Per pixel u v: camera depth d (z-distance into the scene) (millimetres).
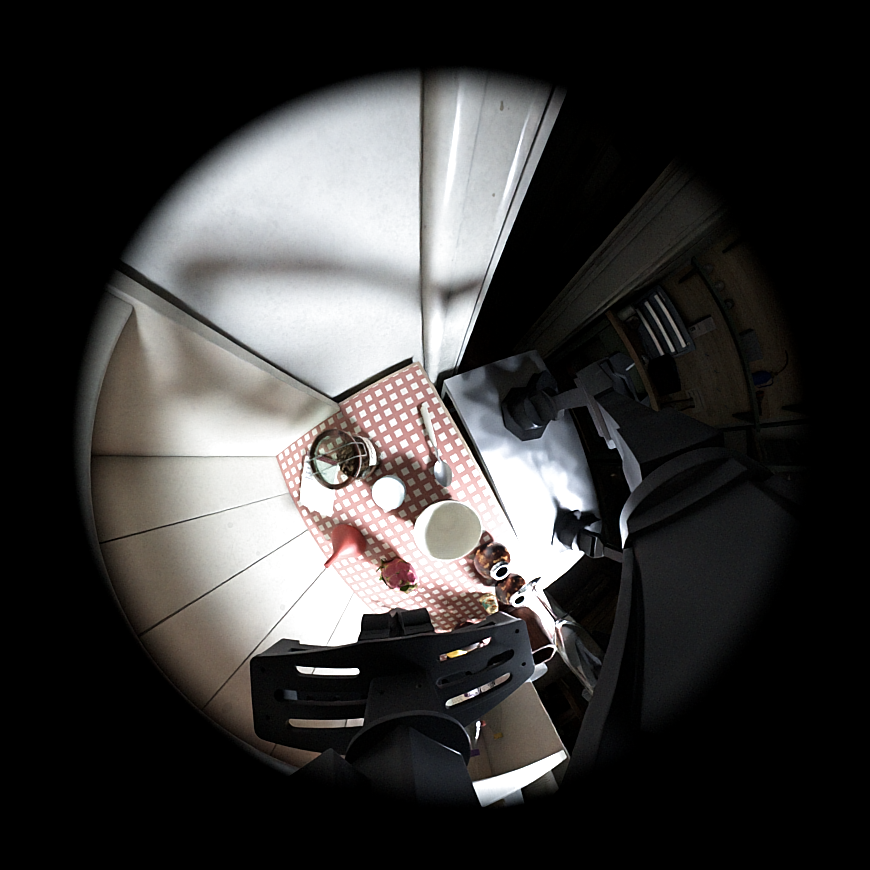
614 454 976
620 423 55
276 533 217
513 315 1450
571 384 1273
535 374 564
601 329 663
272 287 81
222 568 80
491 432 530
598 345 1039
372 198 55
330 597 234
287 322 131
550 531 525
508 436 536
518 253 1621
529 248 1531
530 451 541
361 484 344
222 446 147
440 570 344
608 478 1194
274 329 125
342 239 83
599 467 1269
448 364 527
